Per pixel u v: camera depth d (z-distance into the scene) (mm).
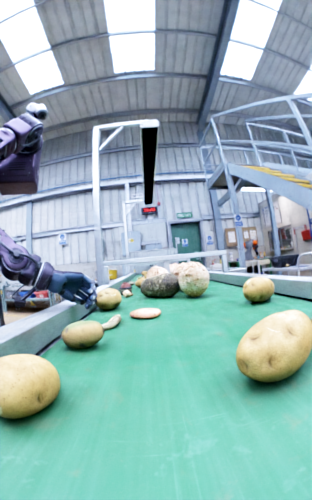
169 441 99
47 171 5484
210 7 1521
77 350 290
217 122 5532
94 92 4072
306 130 1104
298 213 3572
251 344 145
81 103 4376
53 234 5313
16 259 331
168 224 5300
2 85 2836
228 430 99
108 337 354
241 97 4262
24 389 112
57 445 89
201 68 3433
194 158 5464
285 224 4138
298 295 414
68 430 109
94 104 4539
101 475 67
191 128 5558
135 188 5449
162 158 5468
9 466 53
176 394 162
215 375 185
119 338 345
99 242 1118
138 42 2674
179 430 110
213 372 192
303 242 3520
